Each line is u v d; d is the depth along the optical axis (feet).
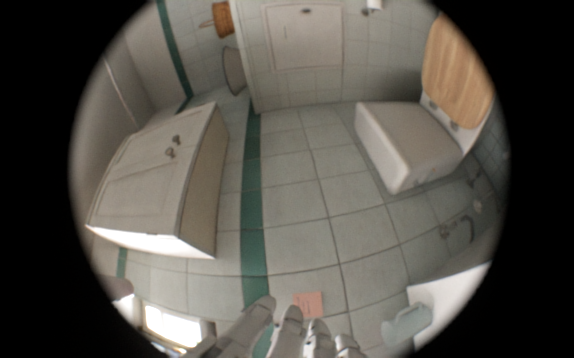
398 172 1.458
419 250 1.277
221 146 2.311
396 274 1.192
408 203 1.648
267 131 2.706
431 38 1.127
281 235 1.636
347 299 1.145
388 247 1.390
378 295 1.103
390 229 1.505
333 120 2.729
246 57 2.219
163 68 3.545
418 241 1.342
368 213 1.665
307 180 2.030
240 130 2.820
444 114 1.606
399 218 1.561
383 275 1.221
